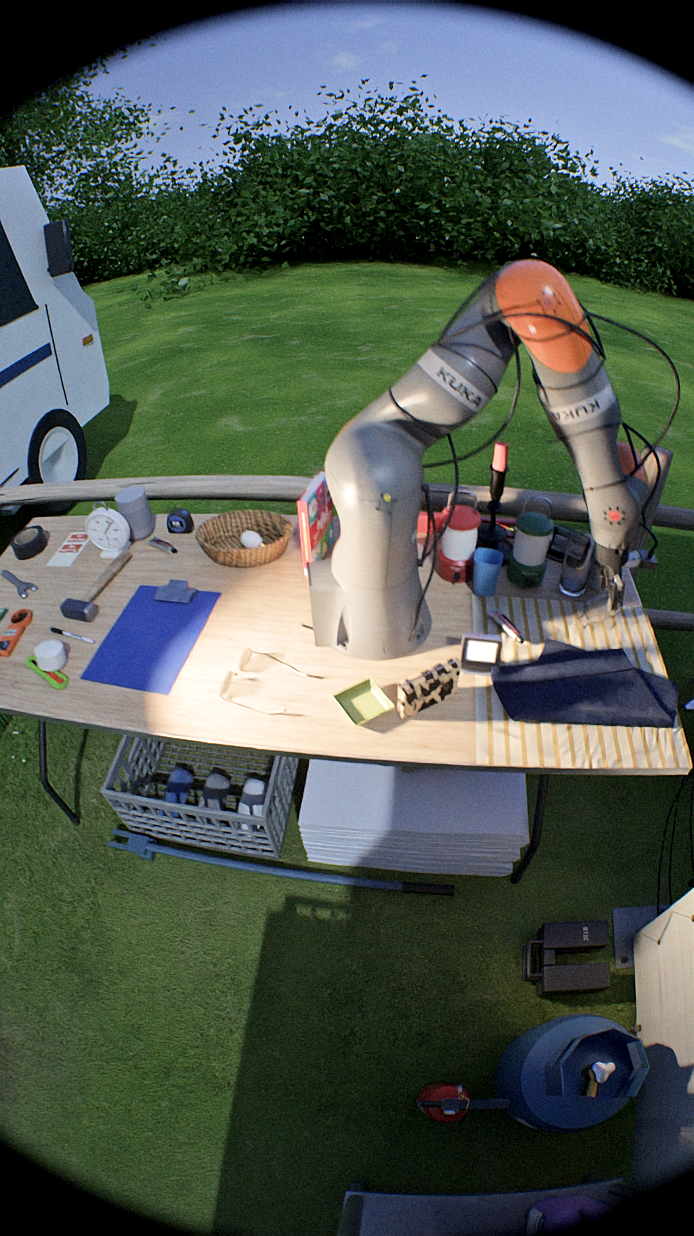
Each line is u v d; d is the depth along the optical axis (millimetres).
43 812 1663
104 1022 1163
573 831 1632
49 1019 1136
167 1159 873
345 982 1314
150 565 1401
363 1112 1028
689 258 9768
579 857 1564
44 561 1439
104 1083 1020
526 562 1268
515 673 1101
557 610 1252
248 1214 770
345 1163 911
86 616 1225
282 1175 875
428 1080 1094
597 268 11848
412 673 1123
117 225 13900
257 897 1500
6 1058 1004
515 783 1447
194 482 1678
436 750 990
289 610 1263
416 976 1324
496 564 1271
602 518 947
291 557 1407
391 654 1143
